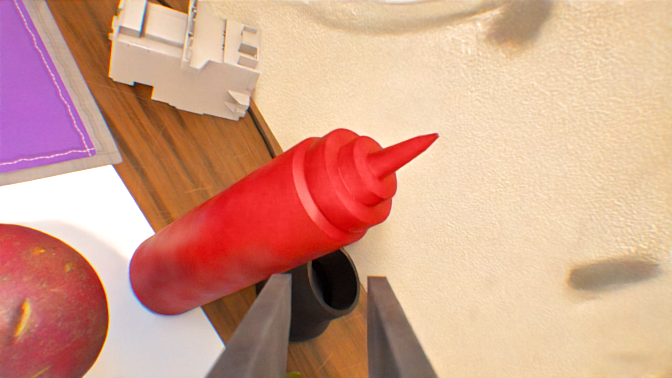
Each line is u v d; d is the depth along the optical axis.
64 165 0.282
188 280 0.253
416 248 0.438
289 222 0.204
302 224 0.202
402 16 0.370
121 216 0.298
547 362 0.416
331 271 0.394
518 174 0.371
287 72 0.437
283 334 0.094
